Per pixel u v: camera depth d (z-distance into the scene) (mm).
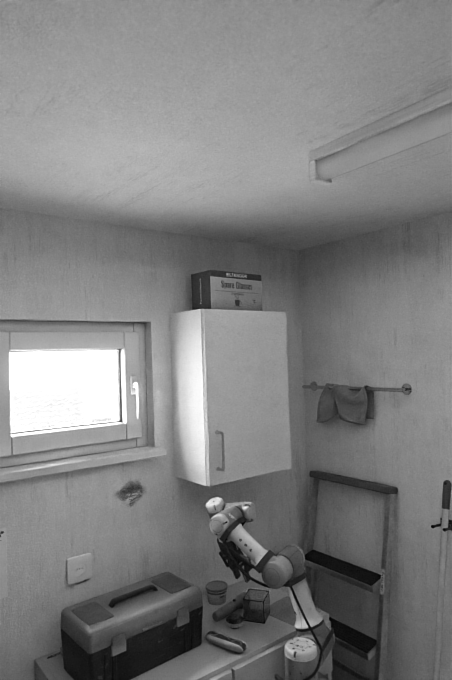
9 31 760
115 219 1790
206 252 2098
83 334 1785
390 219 1916
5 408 1616
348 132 1147
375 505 2088
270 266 2313
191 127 1096
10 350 1638
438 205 1751
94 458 1729
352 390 2119
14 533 1592
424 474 1915
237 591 2025
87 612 1525
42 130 1086
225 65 867
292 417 2350
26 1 698
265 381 1952
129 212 1711
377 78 925
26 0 696
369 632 2114
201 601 1657
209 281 1888
